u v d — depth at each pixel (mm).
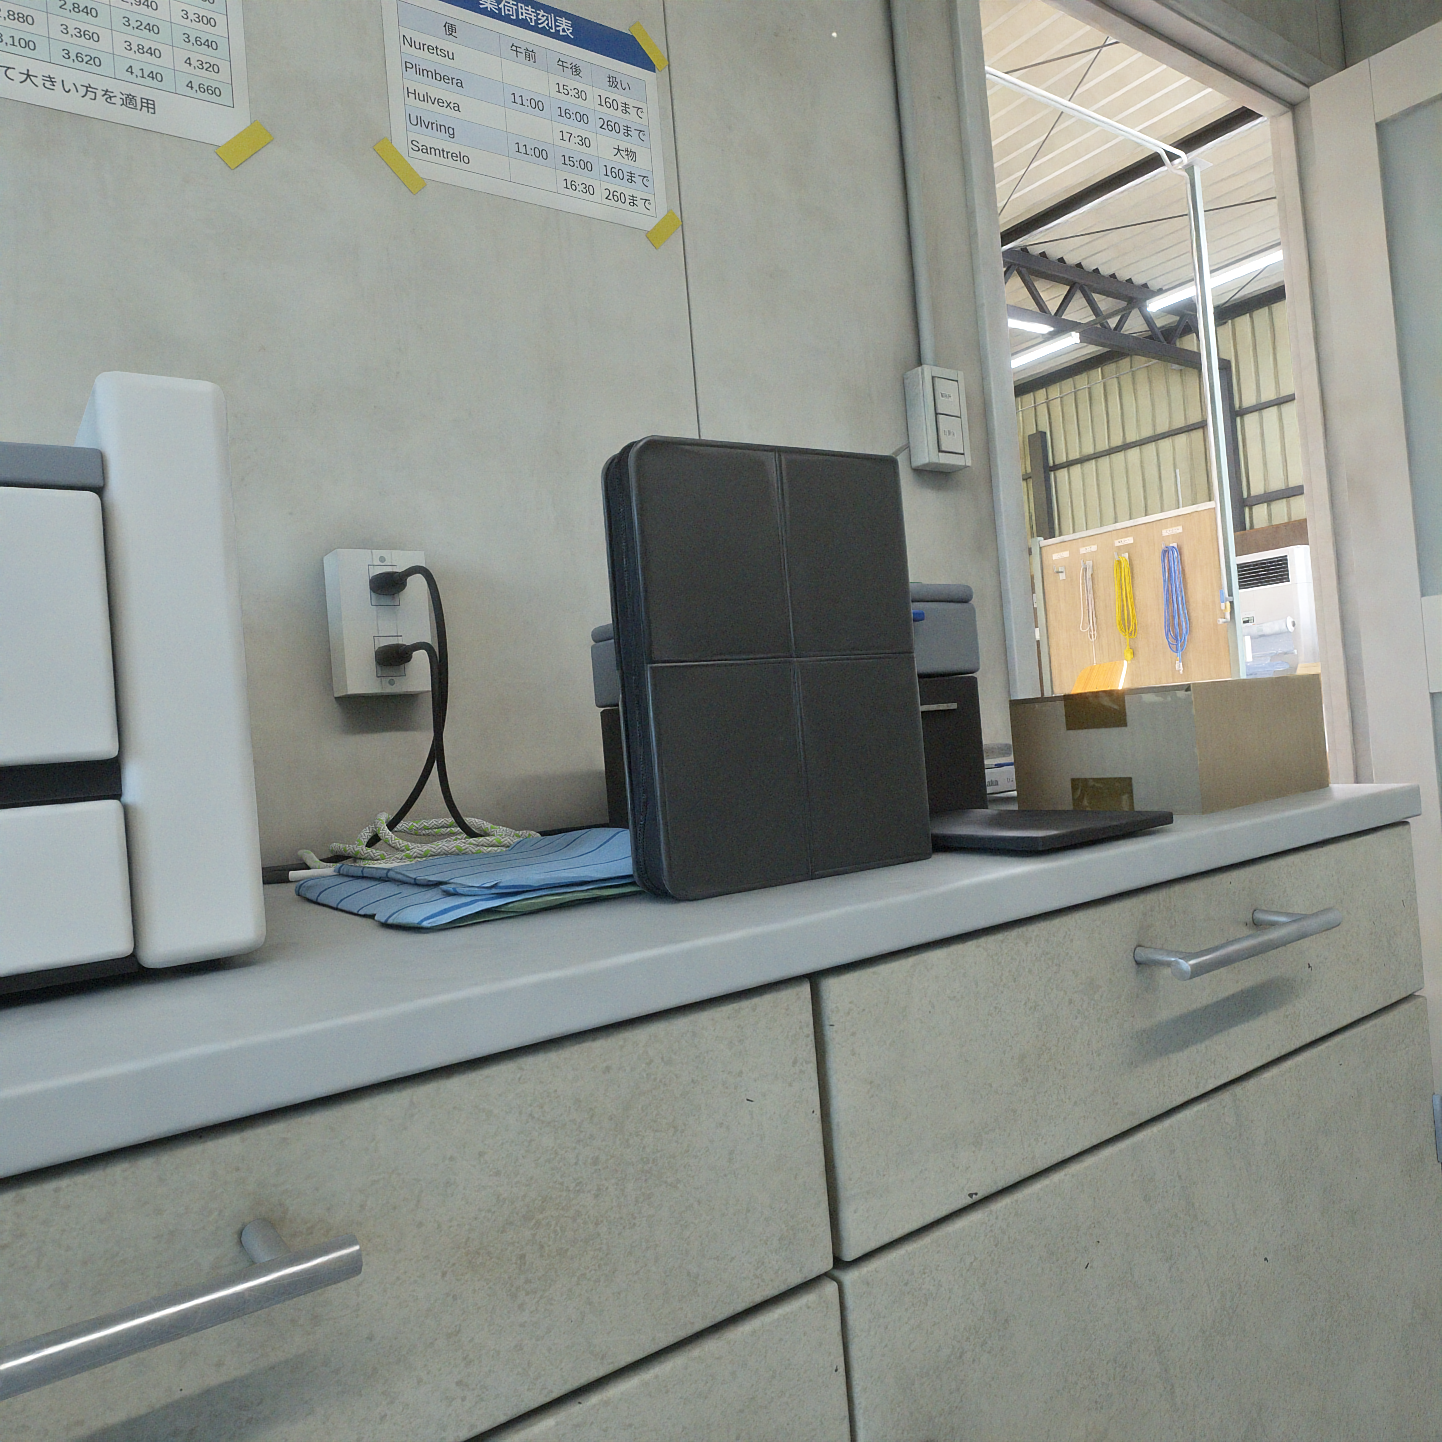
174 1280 326
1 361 796
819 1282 476
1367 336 1963
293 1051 344
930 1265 507
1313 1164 713
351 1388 354
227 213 895
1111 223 7021
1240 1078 681
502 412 1029
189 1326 289
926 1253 506
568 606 1057
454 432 1000
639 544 533
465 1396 376
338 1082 352
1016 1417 535
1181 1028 635
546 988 396
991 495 1431
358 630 898
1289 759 818
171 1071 324
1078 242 7242
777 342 1232
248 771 456
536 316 1056
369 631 903
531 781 1024
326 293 939
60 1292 309
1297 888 721
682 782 538
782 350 1236
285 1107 353
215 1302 293
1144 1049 613
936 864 599
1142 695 761
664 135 1158
